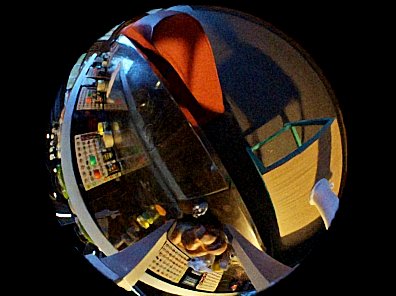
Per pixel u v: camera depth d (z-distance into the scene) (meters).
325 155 0.106
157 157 0.212
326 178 0.103
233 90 0.656
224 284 0.274
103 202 0.261
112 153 0.348
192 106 0.416
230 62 0.568
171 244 0.380
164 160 0.202
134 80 0.194
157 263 0.244
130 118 0.236
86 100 0.286
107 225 0.217
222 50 0.541
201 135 0.165
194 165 0.169
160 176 0.225
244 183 0.821
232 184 0.169
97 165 0.303
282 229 0.223
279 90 0.466
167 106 0.163
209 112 0.352
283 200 0.217
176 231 0.199
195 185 0.180
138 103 0.203
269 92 0.519
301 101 0.379
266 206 0.750
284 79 0.397
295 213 0.190
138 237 0.293
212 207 0.176
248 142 0.723
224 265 0.153
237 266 0.215
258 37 0.278
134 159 0.275
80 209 0.138
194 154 0.163
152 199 0.289
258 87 0.550
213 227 0.172
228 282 0.308
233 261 0.206
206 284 0.237
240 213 0.149
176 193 0.214
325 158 0.107
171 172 0.202
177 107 0.154
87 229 0.116
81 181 0.205
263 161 0.695
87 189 0.215
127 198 0.371
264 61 0.418
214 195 0.166
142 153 0.240
